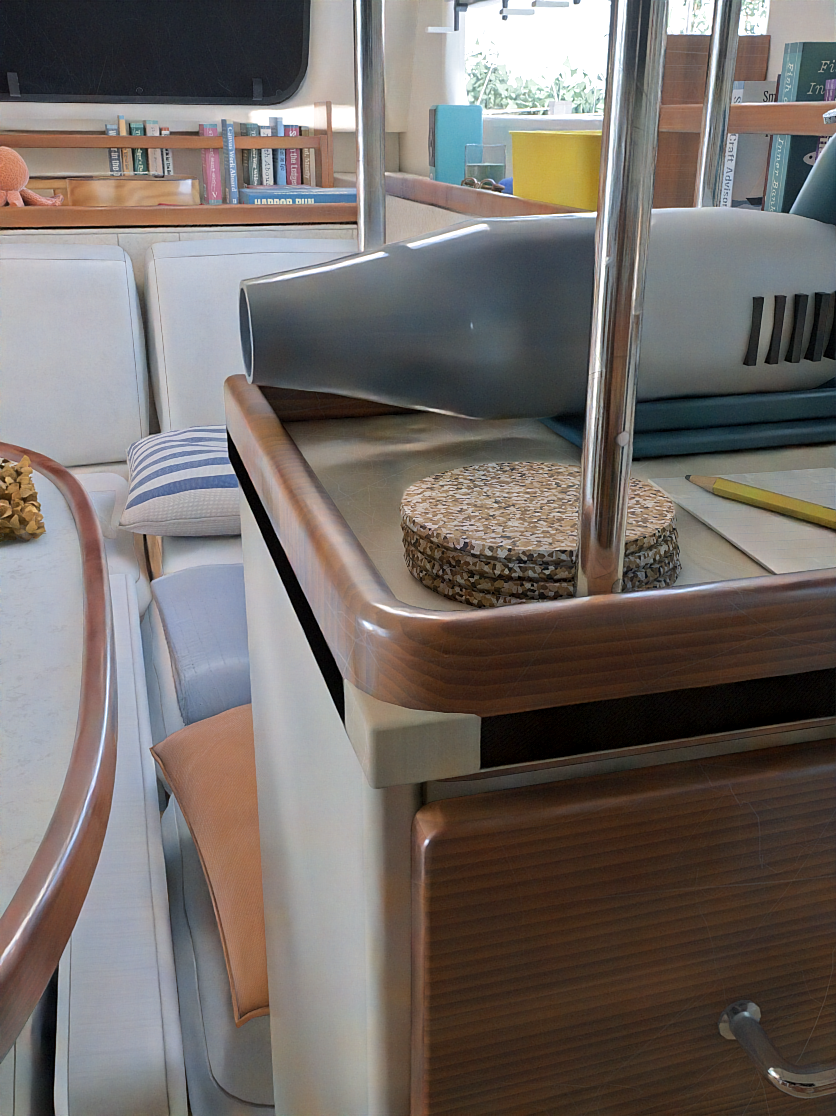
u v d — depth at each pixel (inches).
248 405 19.45
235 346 83.86
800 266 19.51
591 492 12.01
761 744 13.71
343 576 12.27
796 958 14.29
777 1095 15.16
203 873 39.50
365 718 11.26
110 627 31.54
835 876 13.94
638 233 10.96
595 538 12.15
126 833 39.75
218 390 84.14
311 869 17.46
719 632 11.82
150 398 92.36
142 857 38.49
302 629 14.83
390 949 13.27
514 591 13.46
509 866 12.44
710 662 11.93
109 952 34.24
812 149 43.38
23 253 80.13
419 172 111.32
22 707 28.01
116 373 81.81
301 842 18.33
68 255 80.87
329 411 22.01
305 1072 21.04
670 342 18.96
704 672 11.96
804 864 13.71
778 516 16.72
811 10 50.36
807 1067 13.47
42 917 20.24
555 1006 13.42
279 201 90.86
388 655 11.27
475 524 14.23
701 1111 14.85
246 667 49.75
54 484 44.72
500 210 66.12
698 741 12.31
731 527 16.19
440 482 15.86
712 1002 14.15
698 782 12.89
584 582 12.41
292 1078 23.54
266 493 16.99
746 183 48.78
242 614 56.73
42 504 42.54
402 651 11.16
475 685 11.22
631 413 11.69
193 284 82.56
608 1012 13.71
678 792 12.77
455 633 11.05
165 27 104.18
